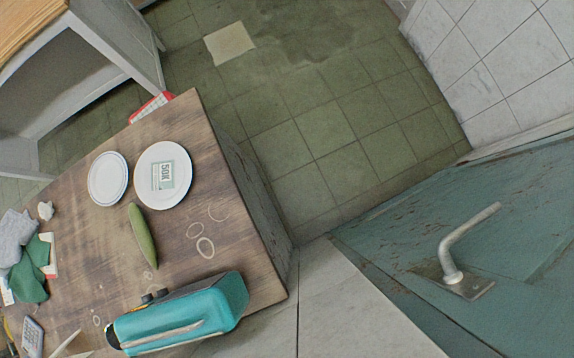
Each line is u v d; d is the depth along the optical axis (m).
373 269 0.421
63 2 0.422
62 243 0.491
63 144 1.310
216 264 0.487
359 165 1.277
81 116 1.329
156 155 0.504
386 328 0.231
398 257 0.419
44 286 0.479
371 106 1.312
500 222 0.305
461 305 0.199
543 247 0.189
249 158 1.164
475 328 0.160
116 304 0.476
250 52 1.354
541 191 0.298
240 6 1.397
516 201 0.330
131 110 1.326
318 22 1.377
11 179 1.291
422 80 1.331
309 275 0.594
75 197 0.504
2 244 0.453
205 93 1.328
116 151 0.515
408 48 1.356
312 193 1.264
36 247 0.474
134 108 1.327
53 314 0.470
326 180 1.270
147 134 0.518
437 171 1.271
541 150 0.510
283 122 1.305
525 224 0.252
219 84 1.333
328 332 0.282
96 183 0.499
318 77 1.332
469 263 0.261
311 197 1.262
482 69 0.947
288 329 0.342
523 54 0.697
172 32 1.383
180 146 0.496
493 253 0.246
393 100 1.316
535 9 0.535
